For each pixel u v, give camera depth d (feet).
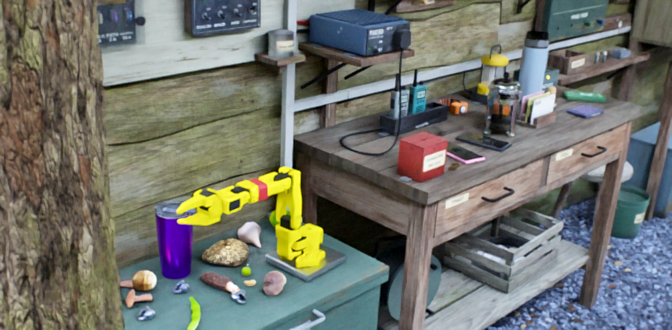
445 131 7.430
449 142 7.029
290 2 6.393
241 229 6.349
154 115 6.012
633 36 11.553
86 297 2.993
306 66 7.067
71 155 2.755
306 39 6.750
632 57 10.958
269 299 5.605
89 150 2.802
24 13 2.482
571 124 7.832
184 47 5.851
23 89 2.581
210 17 5.799
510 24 9.395
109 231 3.033
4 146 2.654
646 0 11.286
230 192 5.234
